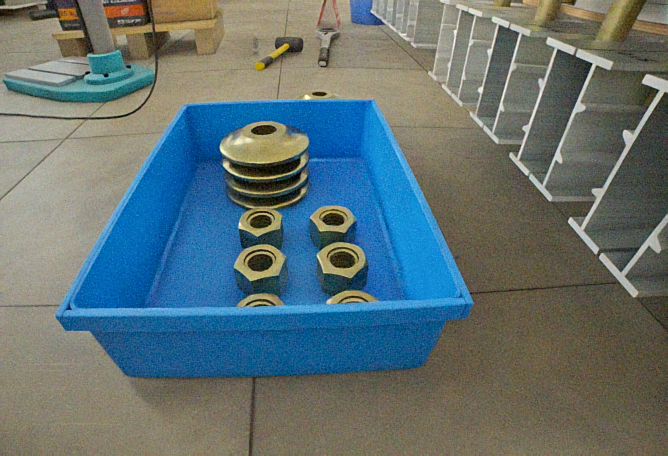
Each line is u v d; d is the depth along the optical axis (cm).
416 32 111.0
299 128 65.7
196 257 48.9
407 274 44.0
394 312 28.8
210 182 63.3
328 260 43.8
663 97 29.8
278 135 54.3
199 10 131.7
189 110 61.7
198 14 132.5
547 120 48.6
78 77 104.1
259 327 28.9
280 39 134.9
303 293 44.6
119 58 101.1
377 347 33.4
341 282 42.4
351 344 32.7
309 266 48.1
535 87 54.6
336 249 45.2
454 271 31.7
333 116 64.7
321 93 94.3
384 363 35.6
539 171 50.4
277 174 53.9
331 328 30.8
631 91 38.6
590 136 42.2
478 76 68.7
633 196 37.1
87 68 109.1
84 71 106.4
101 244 33.5
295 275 46.8
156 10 128.6
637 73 37.3
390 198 51.6
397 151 48.7
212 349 32.0
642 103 39.7
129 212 39.5
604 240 38.7
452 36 79.2
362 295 39.3
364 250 50.7
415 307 28.7
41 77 102.6
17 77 104.7
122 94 99.5
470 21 69.1
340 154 69.5
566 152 43.4
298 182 57.2
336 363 34.9
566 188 47.1
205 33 131.5
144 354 32.1
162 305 42.4
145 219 43.8
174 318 27.6
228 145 55.1
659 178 35.7
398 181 47.6
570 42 41.8
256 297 38.8
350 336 31.8
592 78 37.5
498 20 54.8
